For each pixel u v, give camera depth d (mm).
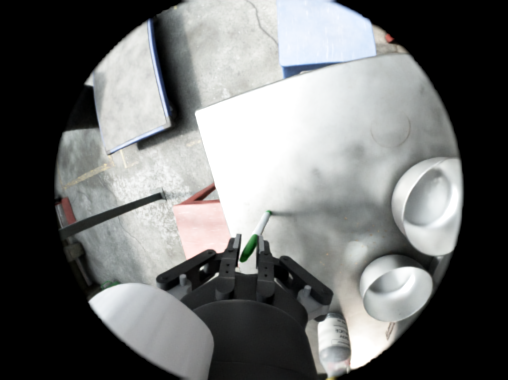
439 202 239
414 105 220
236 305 76
